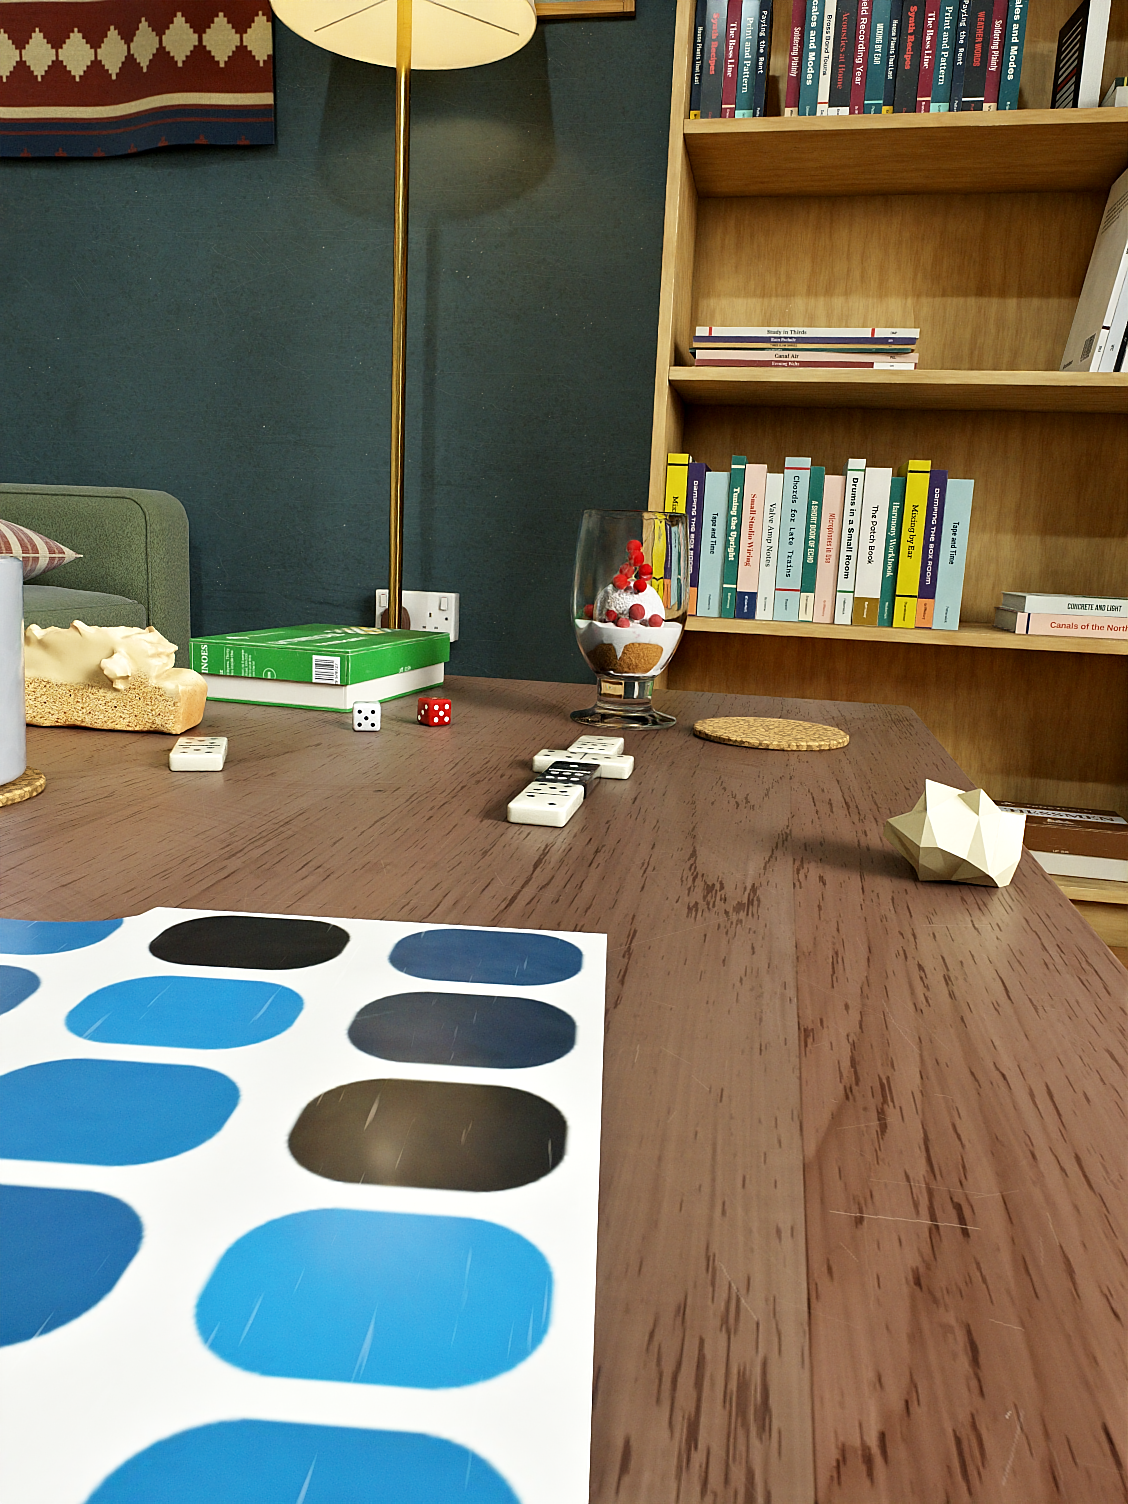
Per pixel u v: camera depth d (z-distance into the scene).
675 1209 0.195
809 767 0.597
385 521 2.031
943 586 1.616
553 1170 0.197
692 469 1.650
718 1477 0.139
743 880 0.389
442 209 1.917
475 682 0.888
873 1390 0.155
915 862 0.396
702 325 1.842
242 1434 0.137
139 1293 0.161
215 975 0.275
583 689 0.874
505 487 1.978
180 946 0.293
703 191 1.775
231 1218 0.179
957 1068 0.253
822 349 1.572
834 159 1.606
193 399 2.062
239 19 1.896
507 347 1.936
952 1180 0.207
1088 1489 0.140
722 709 0.798
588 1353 0.153
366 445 2.013
